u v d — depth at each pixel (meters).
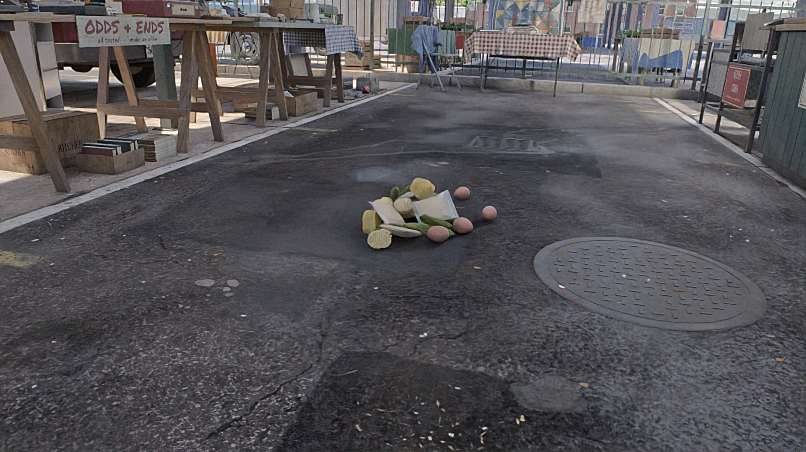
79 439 0.987
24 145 2.349
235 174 2.811
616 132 4.433
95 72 8.560
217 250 1.857
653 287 1.675
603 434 1.048
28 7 2.690
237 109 4.841
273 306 1.497
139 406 1.083
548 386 1.191
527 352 1.318
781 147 3.127
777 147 3.182
